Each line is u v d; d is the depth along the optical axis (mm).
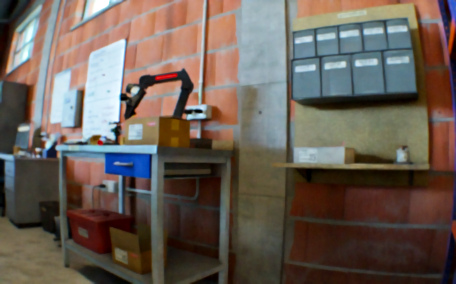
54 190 2996
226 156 1790
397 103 1332
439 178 1211
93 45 2907
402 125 1314
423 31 1276
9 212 2719
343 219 1469
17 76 4505
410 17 1292
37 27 4146
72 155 1823
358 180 1421
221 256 1764
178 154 1470
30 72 4056
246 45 1835
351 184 1461
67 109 2951
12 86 3755
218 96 1953
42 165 2889
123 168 1481
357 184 1422
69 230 2367
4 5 5223
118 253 1571
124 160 1479
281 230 1631
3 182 3006
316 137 1559
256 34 1800
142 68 2402
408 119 1298
